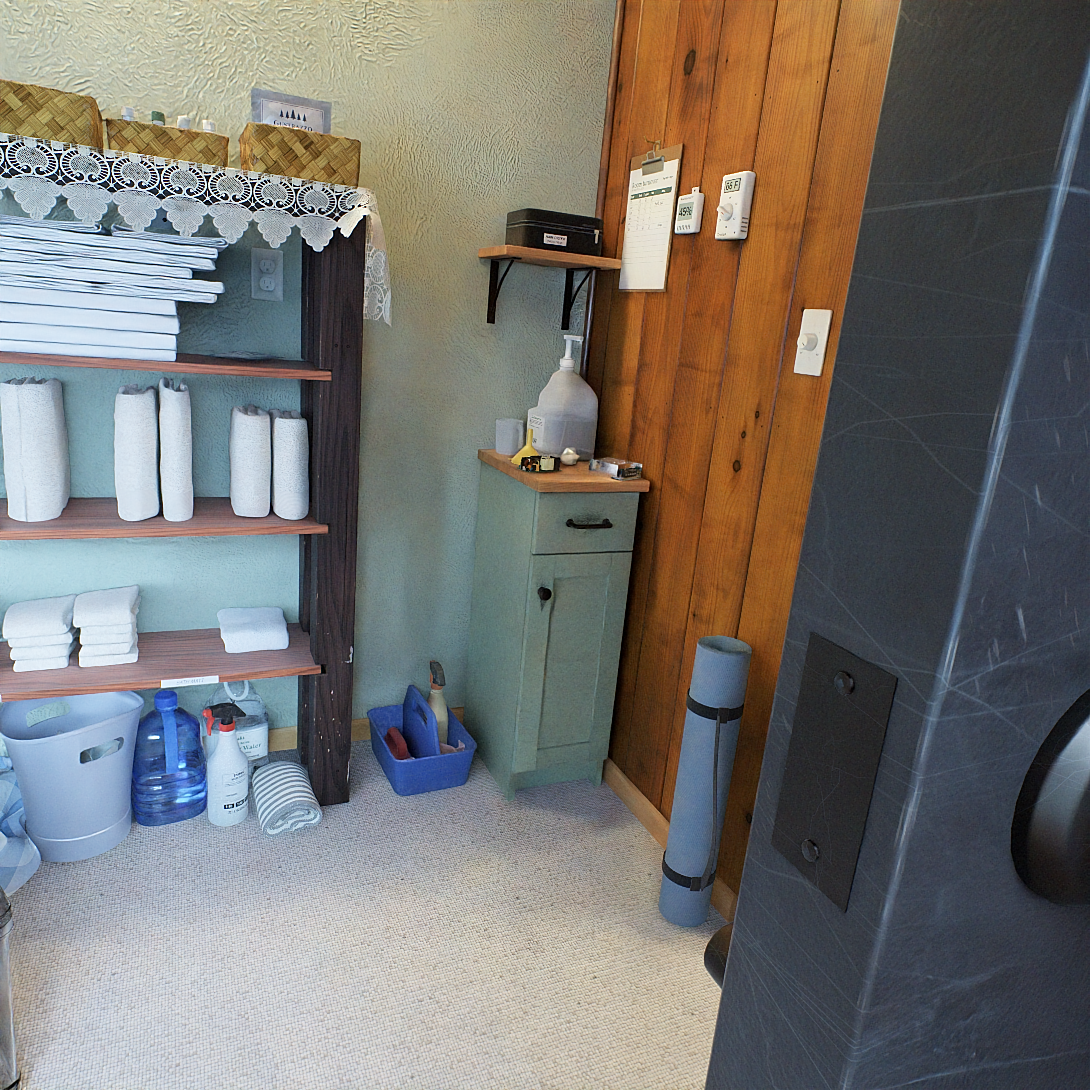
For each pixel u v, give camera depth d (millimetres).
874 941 170
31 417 1575
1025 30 135
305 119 1595
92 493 1872
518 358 2192
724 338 1695
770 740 198
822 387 1441
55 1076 1257
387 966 1521
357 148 1637
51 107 1423
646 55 1943
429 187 1979
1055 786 168
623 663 2126
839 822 177
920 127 154
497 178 2038
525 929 1645
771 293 1557
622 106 2053
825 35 1413
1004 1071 205
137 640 1894
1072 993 208
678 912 1676
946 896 173
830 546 178
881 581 165
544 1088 1308
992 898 181
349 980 1482
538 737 2045
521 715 1995
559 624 1976
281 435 1773
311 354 1878
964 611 150
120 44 1664
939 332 151
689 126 1791
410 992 1468
